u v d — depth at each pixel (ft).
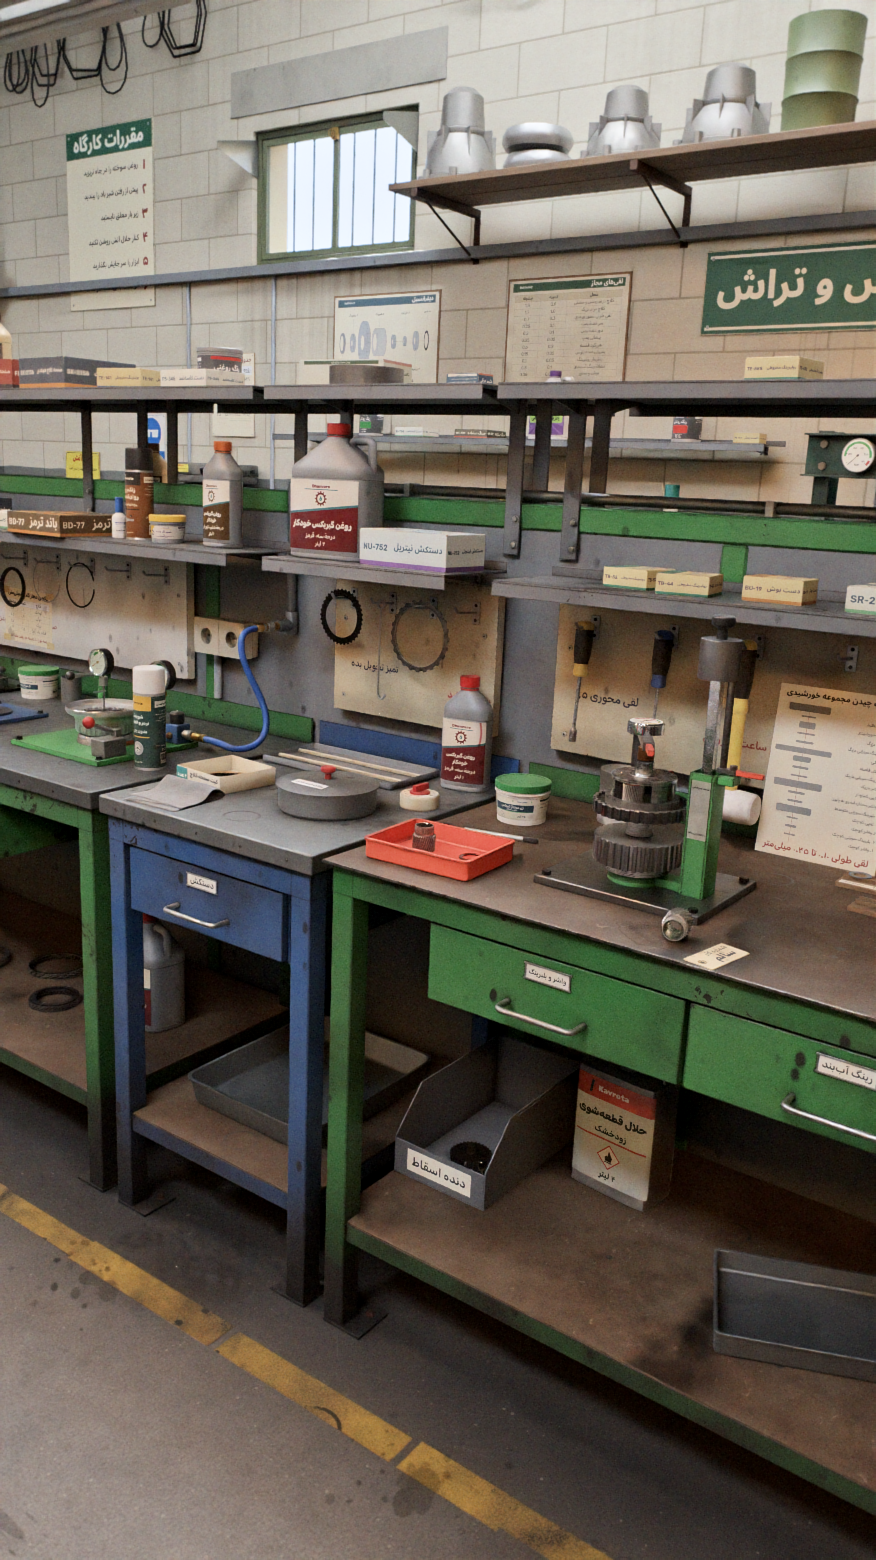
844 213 13.709
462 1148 7.617
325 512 7.964
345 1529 5.758
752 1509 5.972
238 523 8.738
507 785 7.189
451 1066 7.776
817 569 6.726
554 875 6.209
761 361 6.127
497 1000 5.982
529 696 8.003
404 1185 7.307
